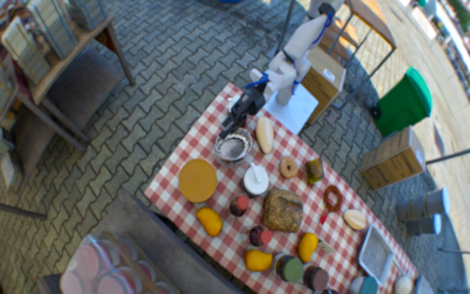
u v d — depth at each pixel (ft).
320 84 4.301
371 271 2.253
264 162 2.530
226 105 2.682
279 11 7.239
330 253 2.320
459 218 6.253
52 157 4.431
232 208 1.803
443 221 5.782
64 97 4.365
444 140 7.710
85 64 4.739
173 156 2.409
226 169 2.446
